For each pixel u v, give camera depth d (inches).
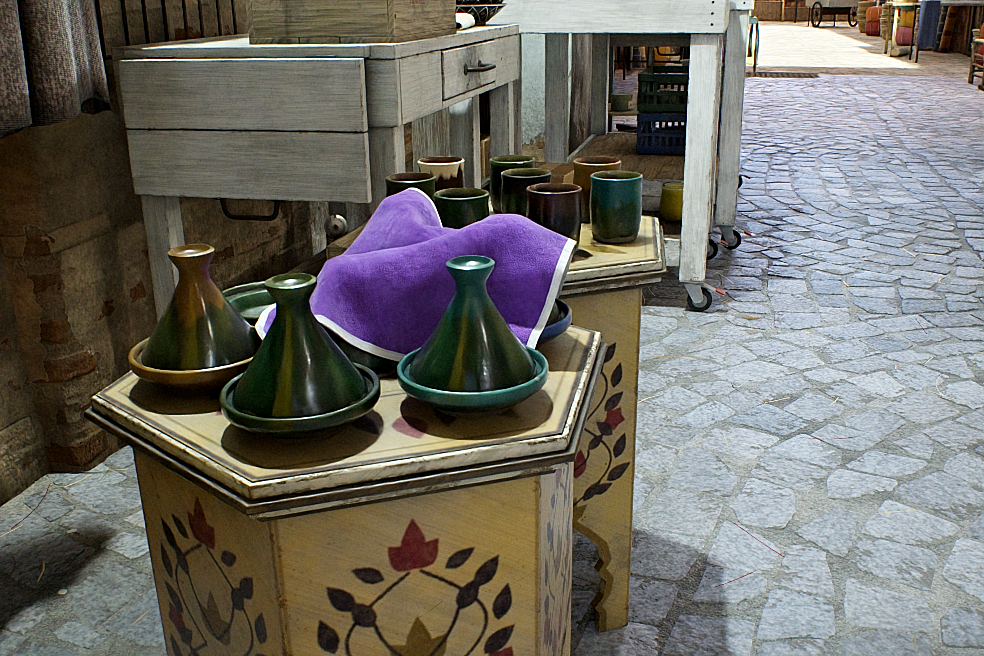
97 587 53.29
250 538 25.89
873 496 61.72
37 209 60.03
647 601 51.44
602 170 47.80
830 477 64.08
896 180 162.13
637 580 53.25
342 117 57.14
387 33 57.73
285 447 25.34
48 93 45.78
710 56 87.85
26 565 55.38
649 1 87.05
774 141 203.50
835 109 256.78
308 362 24.98
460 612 27.62
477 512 26.71
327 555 25.68
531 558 27.79
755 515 59.60
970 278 107.61
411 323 30.11
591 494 45.86
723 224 118.15
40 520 60.29
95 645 48.42
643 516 59.91
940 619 49.43
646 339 89.92
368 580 26.32
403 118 59.05
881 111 251.93
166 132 60.37
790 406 75.00
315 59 56.37
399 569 26.52
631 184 44.02
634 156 136.45
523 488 26.93
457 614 27.61
